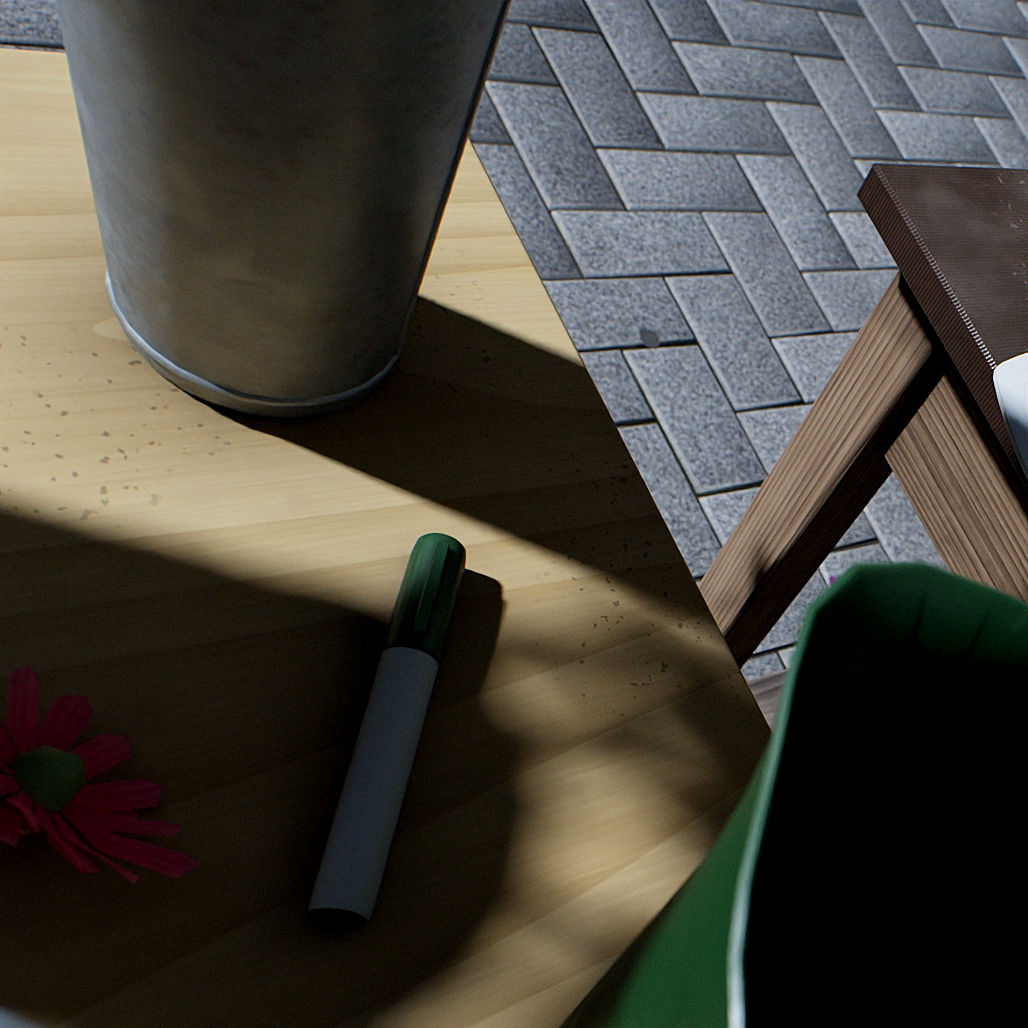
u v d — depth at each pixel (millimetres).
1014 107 2176
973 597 217
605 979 267
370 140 308
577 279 1476
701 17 1826
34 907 309
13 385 363
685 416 1460
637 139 1635
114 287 369
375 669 381
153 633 352
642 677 428
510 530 427
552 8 1663
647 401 1447
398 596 384
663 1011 189
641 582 445
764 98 1820
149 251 338
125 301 366
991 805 280
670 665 436
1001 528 601
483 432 439
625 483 462
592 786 400
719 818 419
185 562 366
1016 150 2113
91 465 364
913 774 266
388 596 393
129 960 314
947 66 2123
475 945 359
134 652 347
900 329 598
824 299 1683
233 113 291
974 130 2071
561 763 398
